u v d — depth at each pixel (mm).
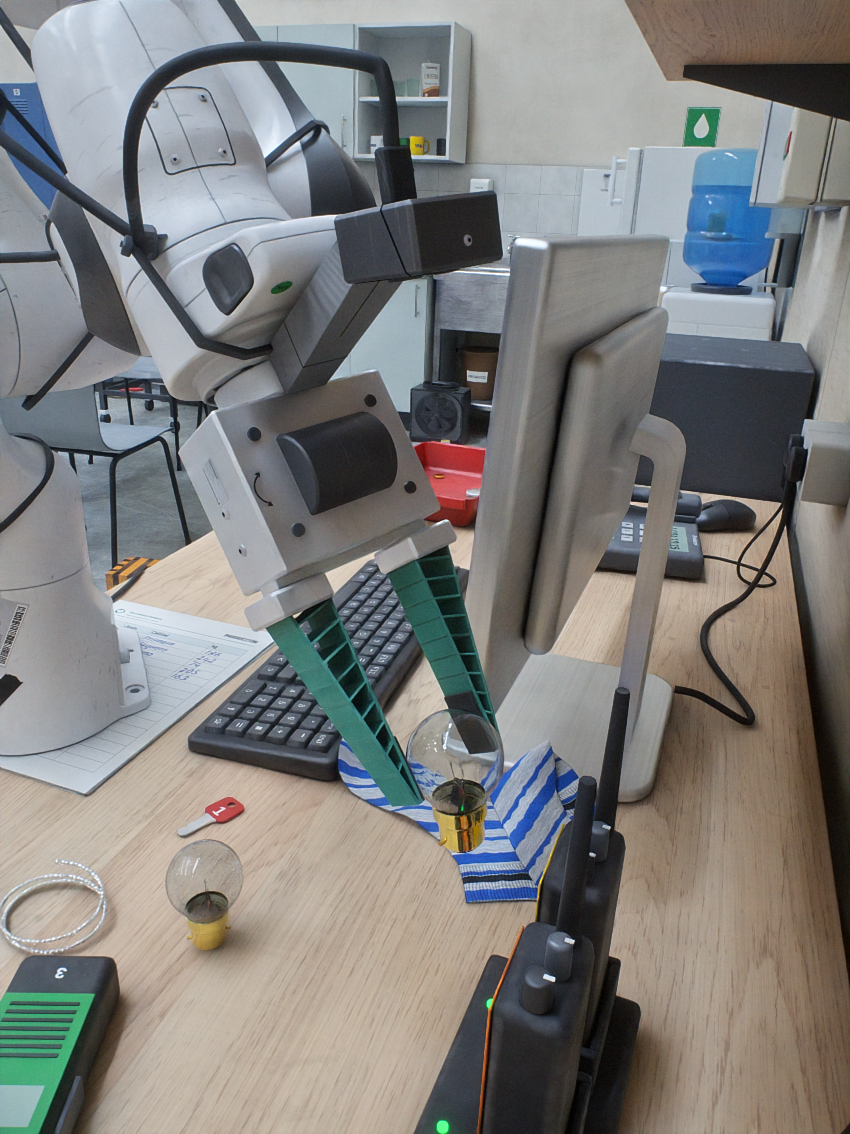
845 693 783
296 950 532
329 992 504
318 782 689
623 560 1115
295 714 738
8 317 600
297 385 376
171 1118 431
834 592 928
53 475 661
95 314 450
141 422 4946
